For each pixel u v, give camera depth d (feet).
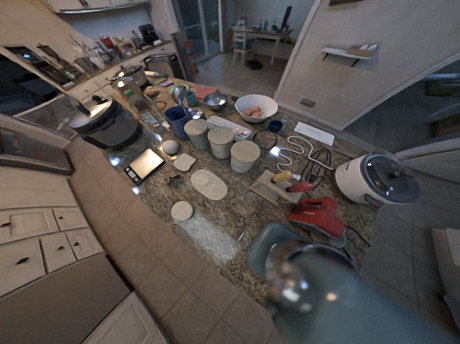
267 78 8.090
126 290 2.875
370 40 2.698
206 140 1.704
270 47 9.503
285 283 0.398
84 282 2.445
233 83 8.006
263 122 2.164
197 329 2.701
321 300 0.334
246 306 2.880
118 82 2.196
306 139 1.923
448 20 2.287
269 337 2.538
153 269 3.493
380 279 2.849
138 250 3.788
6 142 3.830
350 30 2.740
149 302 3.045
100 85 5.149
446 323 2.562
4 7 3.655
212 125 1.930
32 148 4.359
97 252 3.314
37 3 3.839
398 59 2.698
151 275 3.409
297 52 3.845
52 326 1.871
